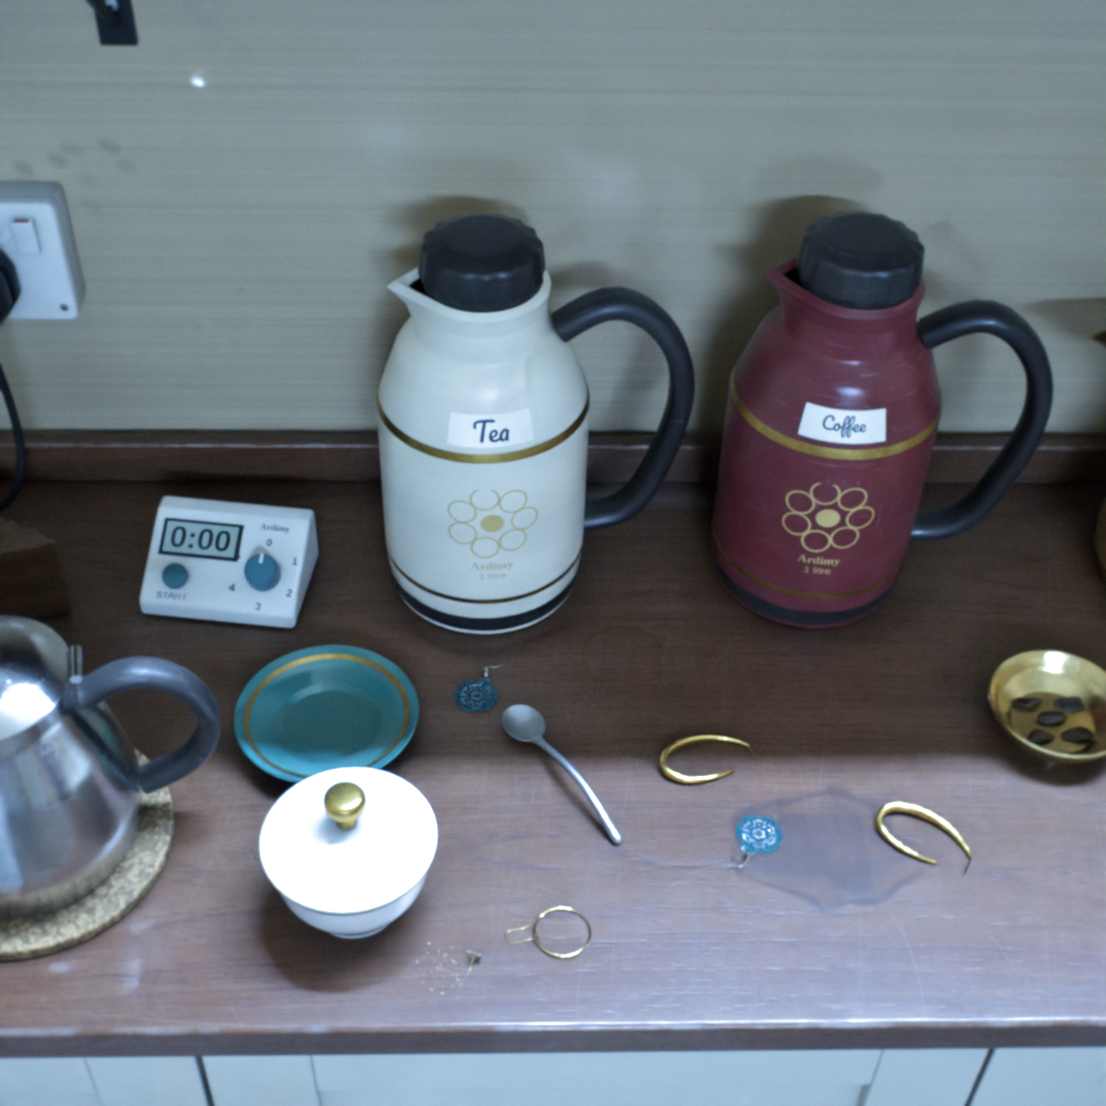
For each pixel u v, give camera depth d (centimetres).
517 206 99.3
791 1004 81.5
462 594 97.5
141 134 95.2
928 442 93.5
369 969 82.4
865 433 90.4
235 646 99.4
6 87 92.8
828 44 92.2
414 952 83.3
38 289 99.3
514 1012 80.8
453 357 88.3
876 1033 81.2
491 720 95.3
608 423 111.8
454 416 88.9
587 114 95.0
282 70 92.5
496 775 92.2
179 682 81.0
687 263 102.5
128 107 93.9
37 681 77.2
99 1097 88.5
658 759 93.4
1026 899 86.6
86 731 80.0
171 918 84.5
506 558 95.5
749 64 92.9
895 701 97.2
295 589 100.1
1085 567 106.7
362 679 96.3
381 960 82.9
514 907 85.5
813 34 91.7
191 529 101.5
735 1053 85.2
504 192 98.6
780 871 87.6
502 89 93.7
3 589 98.1
